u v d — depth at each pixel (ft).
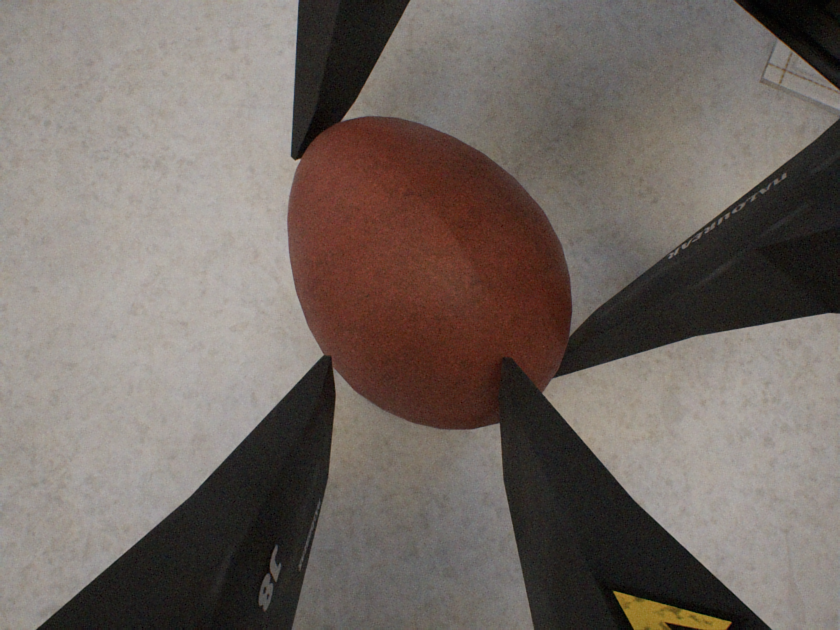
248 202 0.792
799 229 0.322
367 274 0.378
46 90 0.820
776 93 0.839
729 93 0.837
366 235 0.381
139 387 0.740
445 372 0.383
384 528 0.711
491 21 0.854
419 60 0.839
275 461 0.277
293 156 0.485
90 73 0.826
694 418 0.744
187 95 0.822
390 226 0.377
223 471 0.271
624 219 0.796
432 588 0.699
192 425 0.732
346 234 0.388
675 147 0.819
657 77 0.841
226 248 0.778
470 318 0.372
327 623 0.689
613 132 0.822
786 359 0.762
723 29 0.858
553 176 0.807
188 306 0.762
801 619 0.699
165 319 0.758
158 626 0.203
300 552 0.313
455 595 0.698
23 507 0.709
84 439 0.726
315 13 0.406
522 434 0.303
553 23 0.855
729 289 0.365
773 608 0.701
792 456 0.737
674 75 0.842
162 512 0.711
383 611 0.693
